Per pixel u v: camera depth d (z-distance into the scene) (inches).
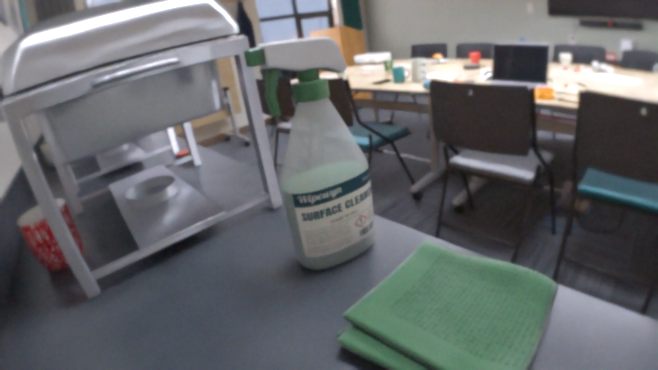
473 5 155.35
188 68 16.99
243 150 151.51
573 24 121.65
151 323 13.16
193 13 15.58
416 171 103.39
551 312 10.32
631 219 60.83
